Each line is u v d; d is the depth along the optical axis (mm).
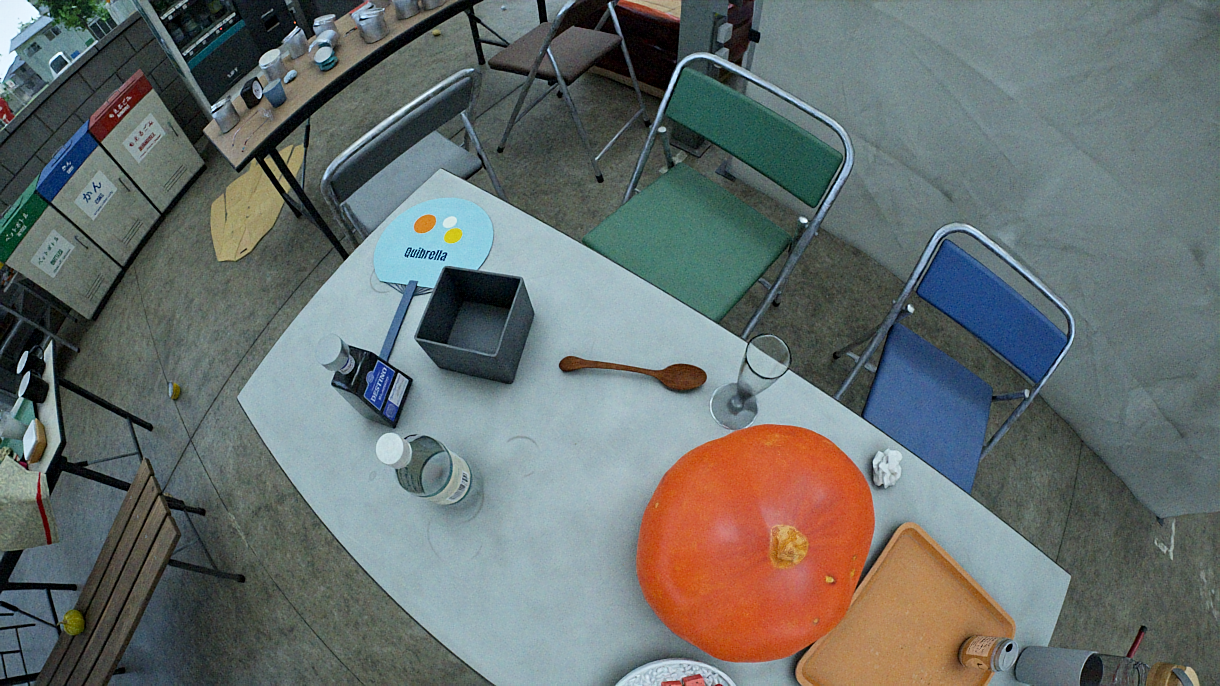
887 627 473
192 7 1426
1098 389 980
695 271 1023
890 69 929
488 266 737
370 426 630
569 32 1508
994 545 501
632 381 650
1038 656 356
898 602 487
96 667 532
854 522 374
